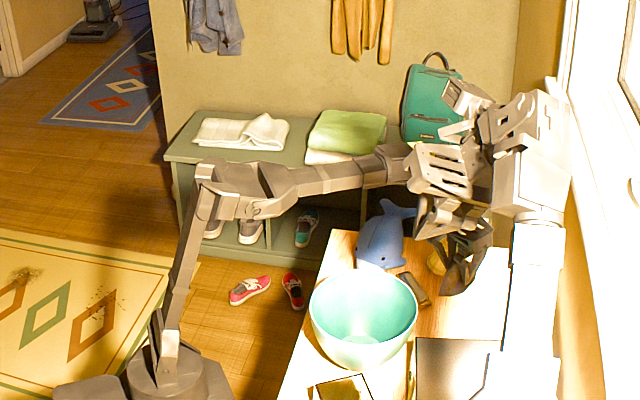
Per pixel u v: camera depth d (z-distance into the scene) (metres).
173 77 2.628
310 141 2.166
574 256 1.010
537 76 1.567
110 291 2.460
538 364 0.443
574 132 1.058
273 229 2.443
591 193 0.900
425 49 2.156
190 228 0.880
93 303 2.412
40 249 2.741
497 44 2.033
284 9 2.296
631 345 0.636
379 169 0.870
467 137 0.609
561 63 1.201
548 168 0.486
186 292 0.933
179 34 2.516
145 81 4.097
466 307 1.143
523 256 0.479
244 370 2.045
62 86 4.218
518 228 0.488
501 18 1.982
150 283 2.471
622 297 0.705
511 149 0.527
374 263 1.222
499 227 2.107
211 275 2.472
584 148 1.011
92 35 4.842
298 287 2.327
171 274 0.950
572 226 1.054
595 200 0.883
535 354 0.452
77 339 2.258
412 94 2.081
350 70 2.314
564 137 0.498
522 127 0.518
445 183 0.622
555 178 0.486
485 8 1.990
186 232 0.898
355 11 2.038
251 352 2.108
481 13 2.005
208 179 0.887
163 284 2.457
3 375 2.141
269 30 2.362
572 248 1.033
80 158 3.376
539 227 0.479
